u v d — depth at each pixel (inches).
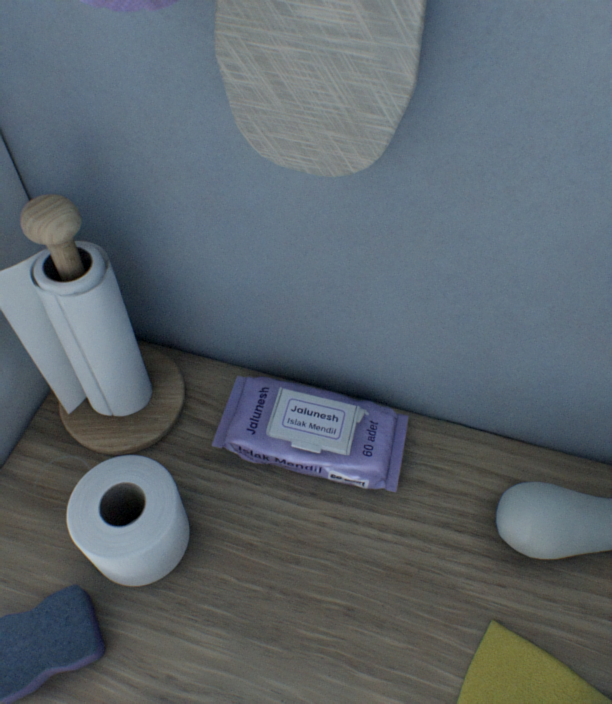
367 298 22.72
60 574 23.30
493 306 21.12
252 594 23.10
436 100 15.64
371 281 21.90
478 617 22.87
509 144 16.04
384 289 22.04
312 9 12.50
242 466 26.18
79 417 26.63
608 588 23.65
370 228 19.85
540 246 18.44
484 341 22.76
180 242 23.25
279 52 13.46
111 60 17.52
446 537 24.64
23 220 17.97
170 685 21.22
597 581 23.80
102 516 21.23
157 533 20.60
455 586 23.51
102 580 23.22
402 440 26.24
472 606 23.10
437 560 24.08
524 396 24.81
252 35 13.32
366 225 19.80
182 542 23.04
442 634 22.48
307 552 24.10
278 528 24.63
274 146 15.53
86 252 20.56
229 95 14.71
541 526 22.10
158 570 22.36
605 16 13.01
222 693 21.13
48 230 17.86
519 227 18.10
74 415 26.68
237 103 14.82
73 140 20.54
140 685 21.19
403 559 24.06
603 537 22.84
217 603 22.87
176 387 27.70
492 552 24.34
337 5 12.30
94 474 21.78
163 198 21.55
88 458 26.17
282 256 22.20
